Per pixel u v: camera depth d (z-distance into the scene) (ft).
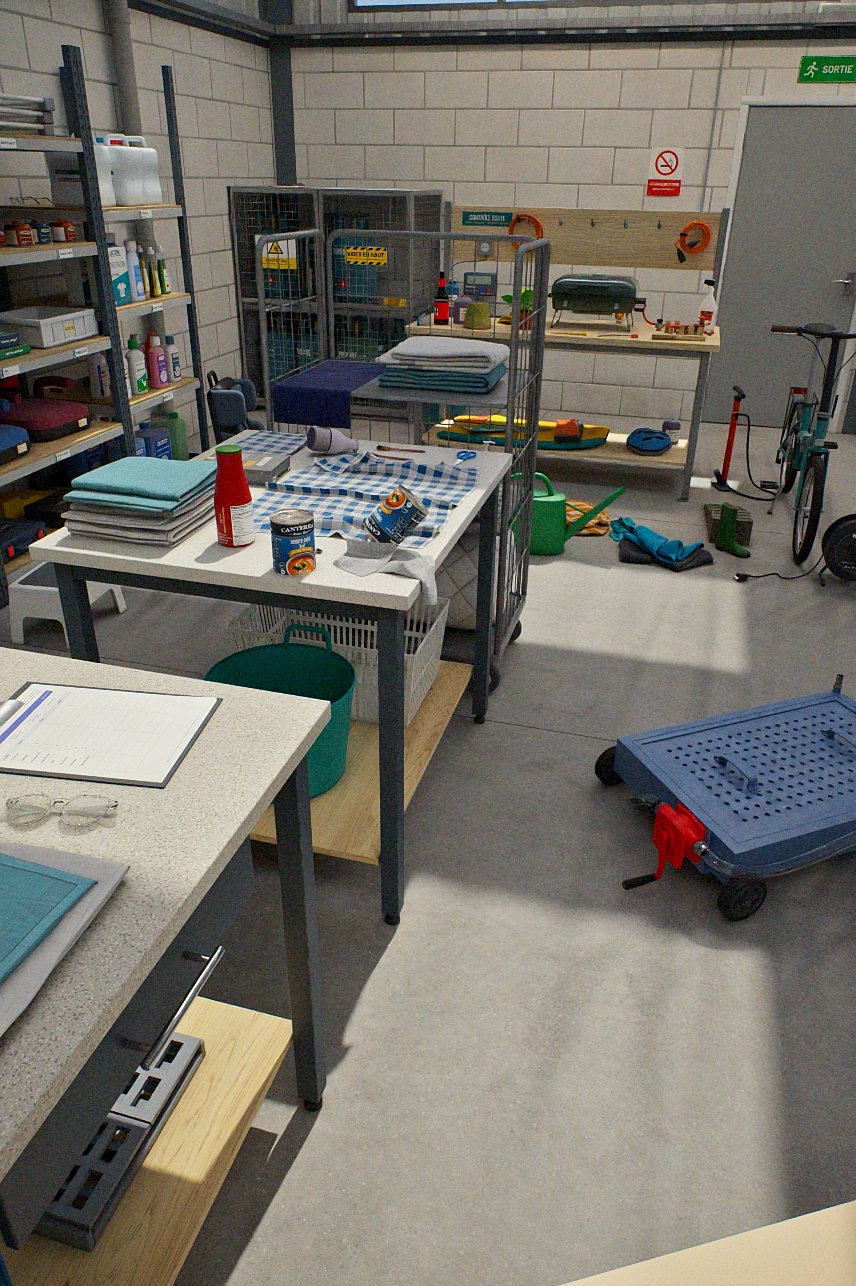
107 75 15.698
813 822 7.392
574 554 14.157
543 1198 5.230
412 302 20.181
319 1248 4.967
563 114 19.900
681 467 18.519
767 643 11.545
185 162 18.369
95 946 3.051
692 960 6.842
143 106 16.795
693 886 7.557
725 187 19.684
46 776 3.889
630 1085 5.891
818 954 6.915
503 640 10.132
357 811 7.338
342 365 10.244
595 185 20.350
